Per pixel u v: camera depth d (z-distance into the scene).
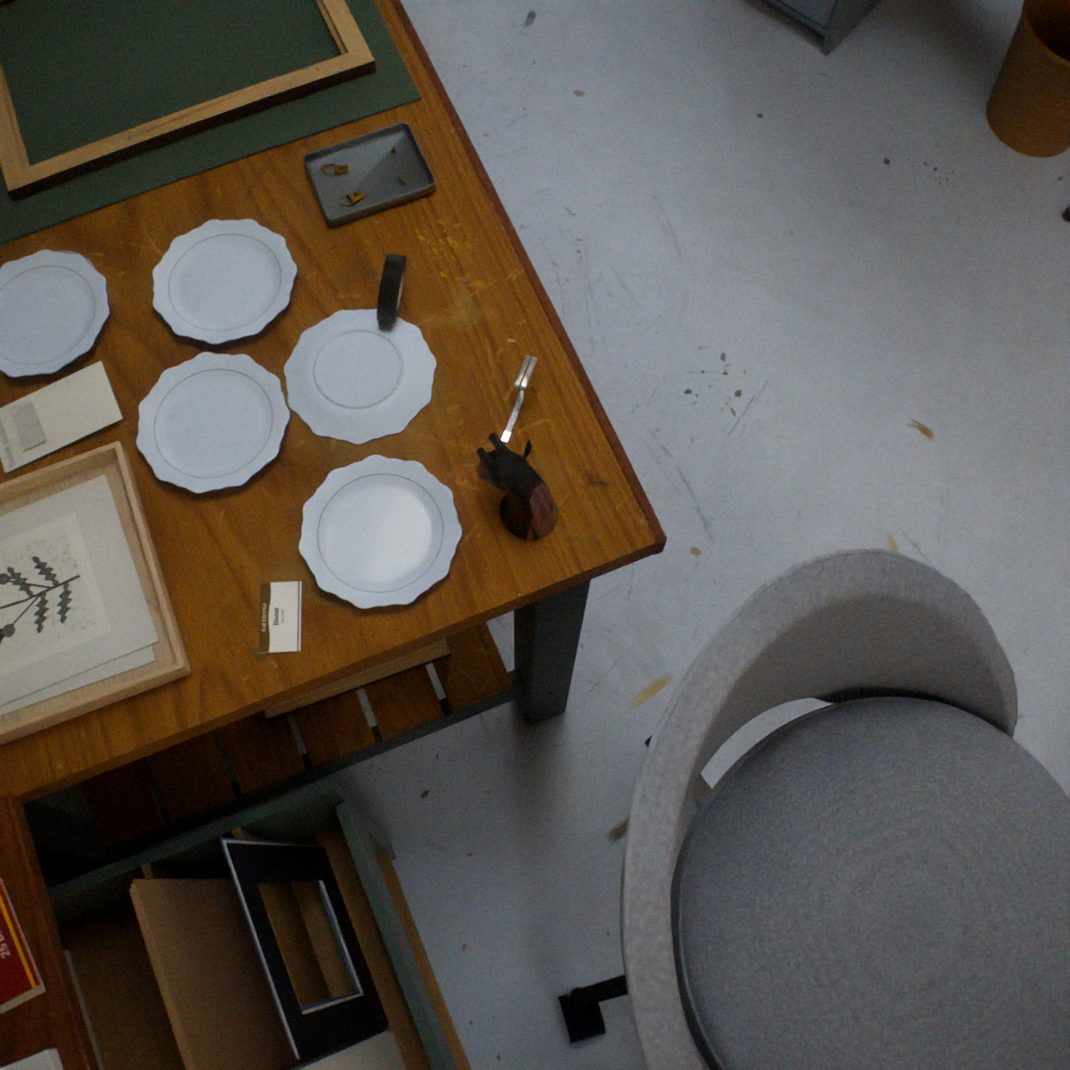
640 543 1.142
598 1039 1.801
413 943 1.724
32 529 1.130
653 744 0.978
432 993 1.699
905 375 2.233
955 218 2.369
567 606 1.378
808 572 1.072
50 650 1.086
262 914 1.216
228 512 1.149
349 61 1.327
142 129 1.290
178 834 1.749
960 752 1.388
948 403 2.212
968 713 1.424
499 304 1.237
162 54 1.357
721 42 2.531
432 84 1.348
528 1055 1.791
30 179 1.265
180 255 1.244
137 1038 1.408
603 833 1.918
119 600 1.105
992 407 2.211
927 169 2.414
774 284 2.302
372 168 1.297
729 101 2.470
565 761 1.961
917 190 2.393
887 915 1.297
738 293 2.294
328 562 1.122
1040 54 2.184
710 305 2.283
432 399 1.196
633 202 2.369
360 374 1.191
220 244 1.255
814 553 2.099
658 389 2.214
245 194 1.286
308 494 1.157
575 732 1.978
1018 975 1.279
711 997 1.289
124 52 1.358
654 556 2.094
